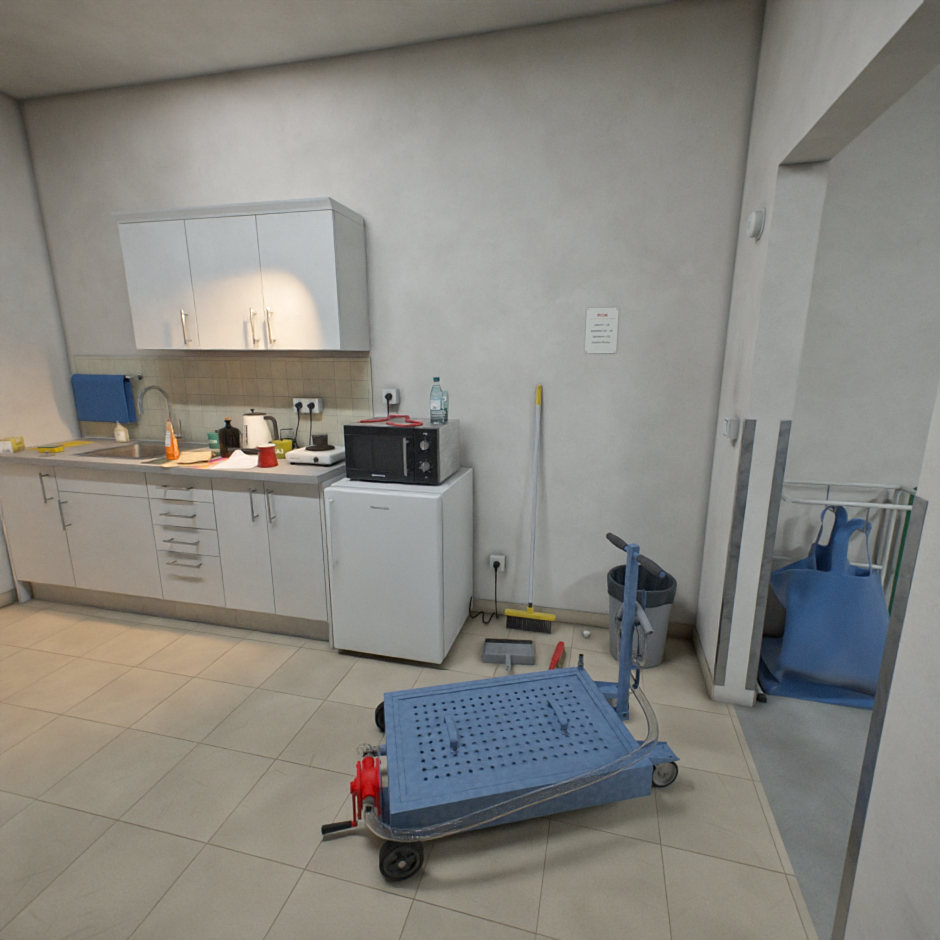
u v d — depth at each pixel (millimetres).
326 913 1342
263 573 2530
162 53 2456
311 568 2453
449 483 2362
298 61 2504
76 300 3134
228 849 1514
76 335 3191
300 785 1734
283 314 2463
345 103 2492
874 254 2104
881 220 2075
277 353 2875
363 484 2342
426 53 2355
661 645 2374
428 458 2272
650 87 2170
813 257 1738
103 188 2921
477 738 1700
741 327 2044
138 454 3093
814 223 1718
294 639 2618
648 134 2207
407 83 2403
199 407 3072
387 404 2700
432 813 1448
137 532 2675
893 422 2213
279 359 2870
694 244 2252
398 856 1413
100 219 2970
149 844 1533
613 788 1573
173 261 2549
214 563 2593
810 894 1397
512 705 1860
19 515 2858
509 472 2688
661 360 2386
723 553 2117
